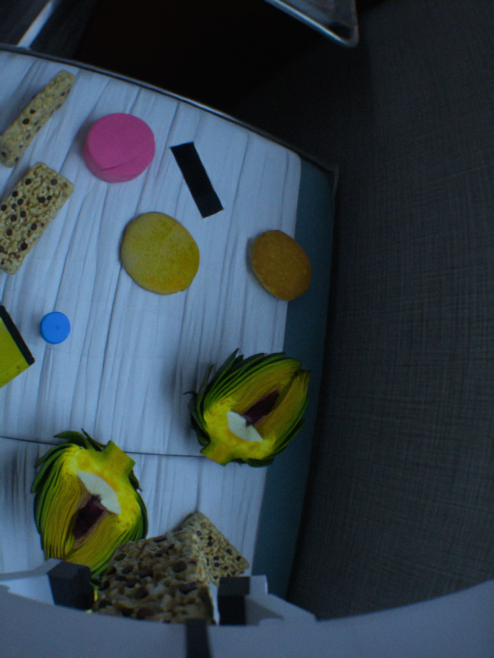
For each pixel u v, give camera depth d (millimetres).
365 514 411
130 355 311
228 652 53
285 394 318
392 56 481
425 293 406
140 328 317
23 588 85
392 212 462
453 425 346
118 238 310
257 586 99
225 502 350
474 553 283
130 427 307
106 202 305
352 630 58
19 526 247
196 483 335
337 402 490
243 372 303
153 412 319
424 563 326
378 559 376
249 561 360
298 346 409
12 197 246
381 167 487
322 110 618
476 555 280
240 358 337
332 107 595
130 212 316
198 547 148
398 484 385
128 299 313
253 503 366
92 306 296
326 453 486
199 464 338
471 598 58
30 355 251
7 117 253
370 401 445
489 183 343
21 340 248
